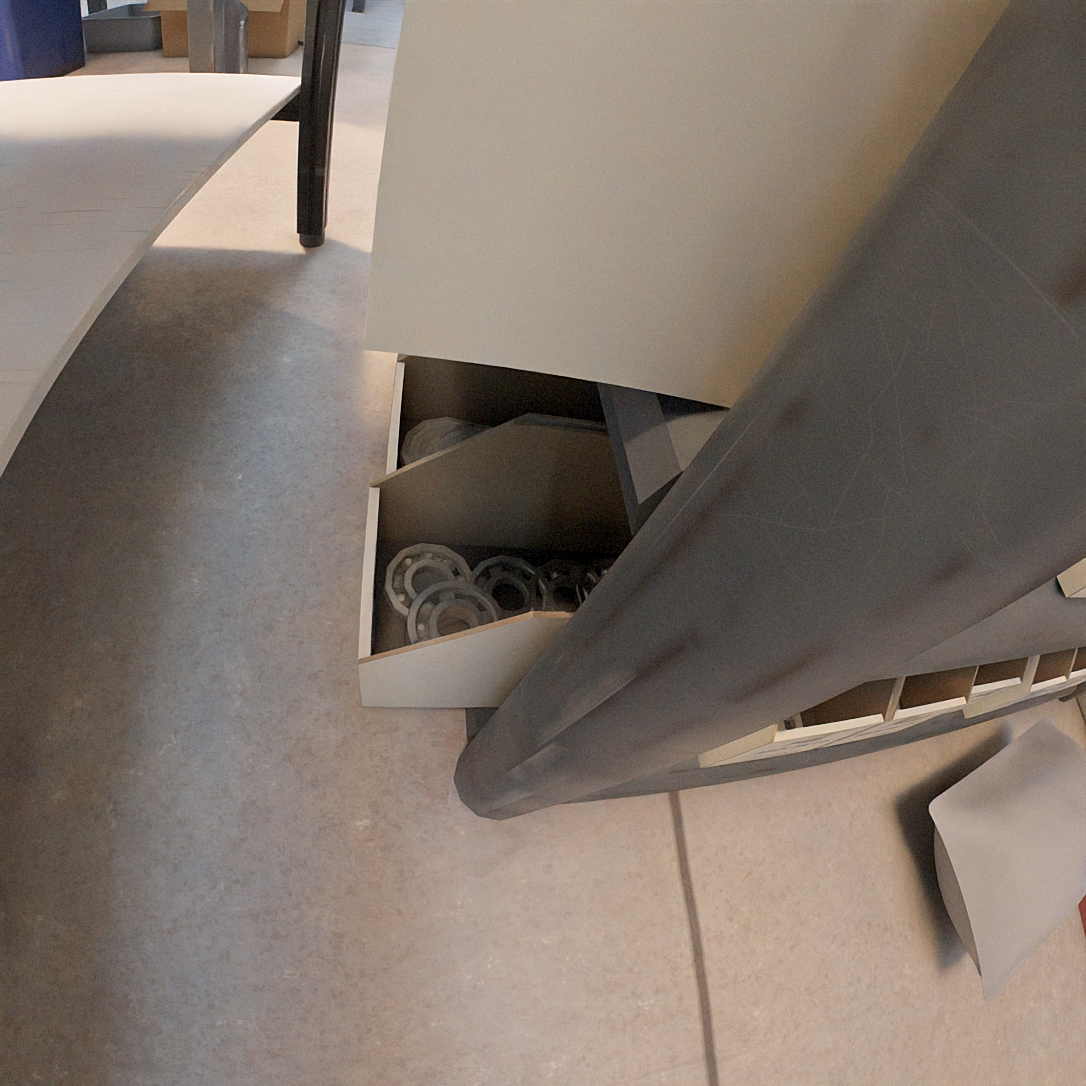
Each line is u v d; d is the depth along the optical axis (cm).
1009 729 55.3
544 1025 28.8
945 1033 32.4
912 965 36.0
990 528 5.5
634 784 36.1
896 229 5.4
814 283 9.8
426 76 6.1
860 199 8.0
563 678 16.3
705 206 8.3
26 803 25.9
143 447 43.2
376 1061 24.9
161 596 37.1
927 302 5.1
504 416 45.0
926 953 36.9
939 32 5.2
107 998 21.6
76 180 27.4
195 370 49.5
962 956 37.2
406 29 5.5
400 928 30.3
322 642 39.4
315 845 31.7
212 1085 21.0
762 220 8.6
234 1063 22.2
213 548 40.5
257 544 41.9
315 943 28.2
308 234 64.4
